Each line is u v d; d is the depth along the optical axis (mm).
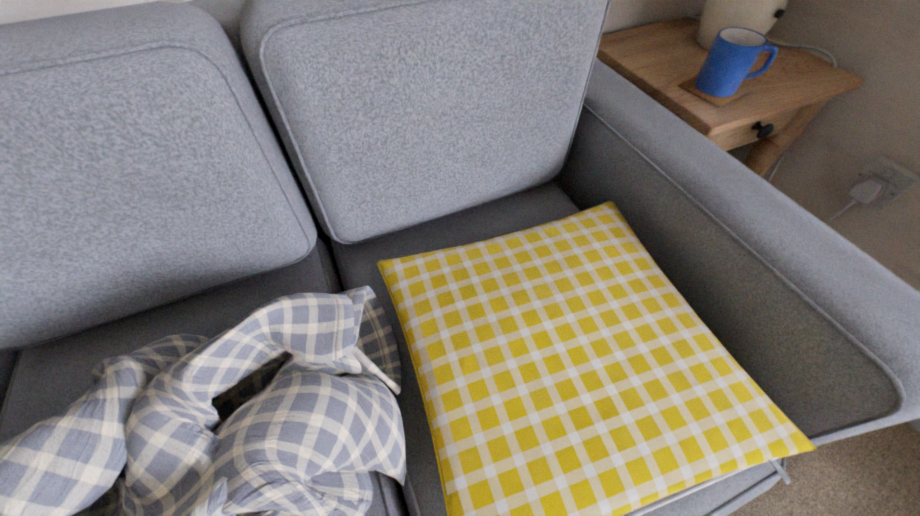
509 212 758
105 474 354
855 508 818
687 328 509
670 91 761
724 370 478
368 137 522
